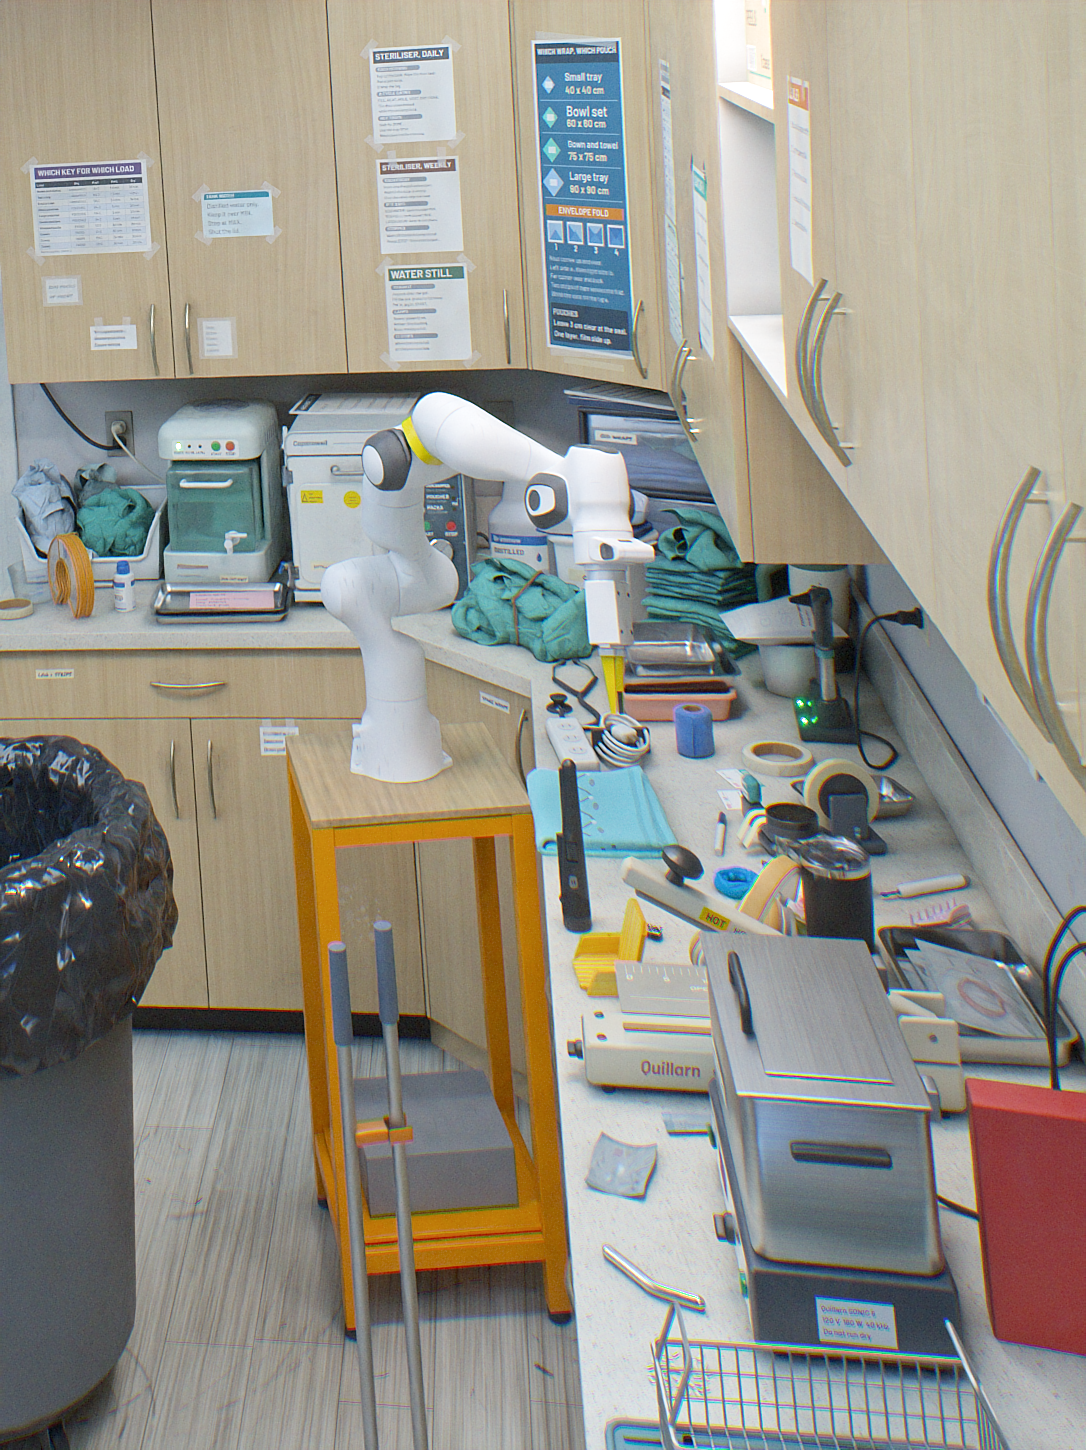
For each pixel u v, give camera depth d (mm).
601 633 2959
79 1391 3293
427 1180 3618
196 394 4963
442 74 4460
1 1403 3237
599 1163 2398
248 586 4569
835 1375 2071
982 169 1347
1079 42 1118
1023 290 1262
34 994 3108
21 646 4430
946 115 1443
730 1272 2218
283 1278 3722
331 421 4509
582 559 3004
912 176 1570
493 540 4515
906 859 3135
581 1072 2590
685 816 3308
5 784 3639
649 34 4108
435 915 4313
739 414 2952
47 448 5041
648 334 4191
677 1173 2384
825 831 3186
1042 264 1216
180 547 4637
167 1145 4134
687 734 3536
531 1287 3668
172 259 4604
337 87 4503
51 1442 3320
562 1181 3955
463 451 3273
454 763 3694
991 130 1318
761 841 3188
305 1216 3888
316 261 4548
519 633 4129
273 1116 4208
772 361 2576
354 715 4342
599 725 3610
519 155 4442
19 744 3642
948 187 1449
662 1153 2421
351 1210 2924
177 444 4618
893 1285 2056
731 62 2888
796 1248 2074
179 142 4576
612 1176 2379
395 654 3613
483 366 4506
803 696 3751
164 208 4611
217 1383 3480
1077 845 2583
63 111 4616
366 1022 4481
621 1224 2298
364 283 4534
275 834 4396
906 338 1631
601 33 4211
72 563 4466
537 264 4431
